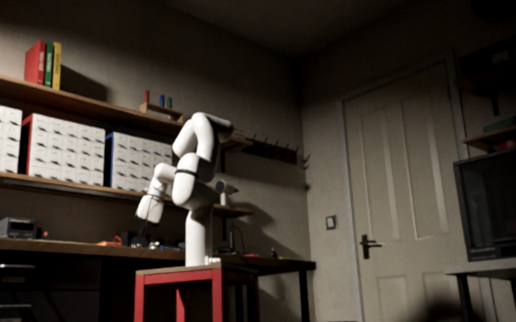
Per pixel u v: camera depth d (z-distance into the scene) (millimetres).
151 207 2384
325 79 3864
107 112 2738
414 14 3408
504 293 2750
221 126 2141
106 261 2072
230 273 1850
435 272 3034
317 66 3944
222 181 3150
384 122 3447
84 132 2567
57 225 2567
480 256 2352
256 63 3776
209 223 2015
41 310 1854
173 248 2723
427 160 3177
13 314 1795
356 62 3682
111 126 2883
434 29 3286
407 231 3192
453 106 3097
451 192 3034
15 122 2359
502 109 2906
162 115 3001
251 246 3350
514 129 2600
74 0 2917
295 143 3859
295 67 4061
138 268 2480
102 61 2941
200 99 3349
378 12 3521
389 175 3353
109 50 2988
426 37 3316
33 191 2514
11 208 2449
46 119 2459
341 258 3504
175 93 3227
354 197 3509
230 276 1847
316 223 3705
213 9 3415
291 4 3393
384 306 3233
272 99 3802
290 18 3543
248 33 3699
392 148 3360
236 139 3208
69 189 2453
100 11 3009
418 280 3094
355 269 3398
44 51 2546
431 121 3208
